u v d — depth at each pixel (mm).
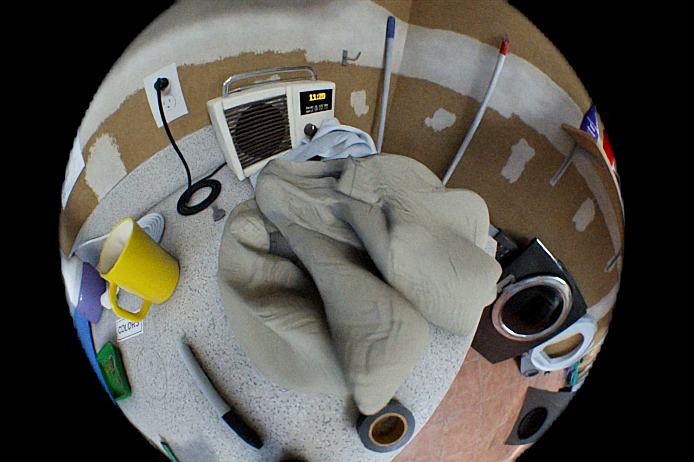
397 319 89
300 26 213
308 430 92
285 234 172
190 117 213
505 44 155
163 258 139
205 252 192
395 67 510
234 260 160
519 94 265
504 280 580
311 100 271
